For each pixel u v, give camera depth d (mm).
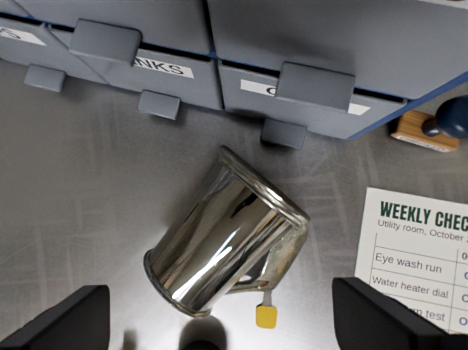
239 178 208
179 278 216
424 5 101
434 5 100
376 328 63
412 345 52
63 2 164
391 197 285
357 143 294
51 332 59
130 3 147
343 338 81
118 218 307
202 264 212
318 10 117
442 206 280
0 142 327
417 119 275
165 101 289
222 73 204
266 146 302
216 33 154
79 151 318
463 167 284
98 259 304
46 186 317
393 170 289
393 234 281
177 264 217
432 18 106
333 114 227
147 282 297
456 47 118
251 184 201
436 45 120
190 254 214
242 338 284
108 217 308
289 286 286
